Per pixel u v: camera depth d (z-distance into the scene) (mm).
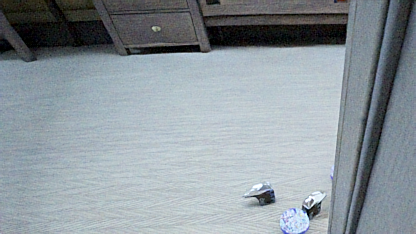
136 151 818
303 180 691
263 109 1066
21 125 989
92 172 731
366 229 197
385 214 152
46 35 2271
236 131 914
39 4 2114
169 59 1803
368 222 191
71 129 952
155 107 1103
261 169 731
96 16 2178
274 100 1144
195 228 563
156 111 1068
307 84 1317
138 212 602
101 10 1687
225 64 1658
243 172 721
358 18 145
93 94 1255
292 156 783
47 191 665
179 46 2175
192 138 879
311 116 1008
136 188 671
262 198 597
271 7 1771
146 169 738
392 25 108
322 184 678
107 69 1628
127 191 662
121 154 805
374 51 123
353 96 169
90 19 2191
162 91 1265
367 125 150
